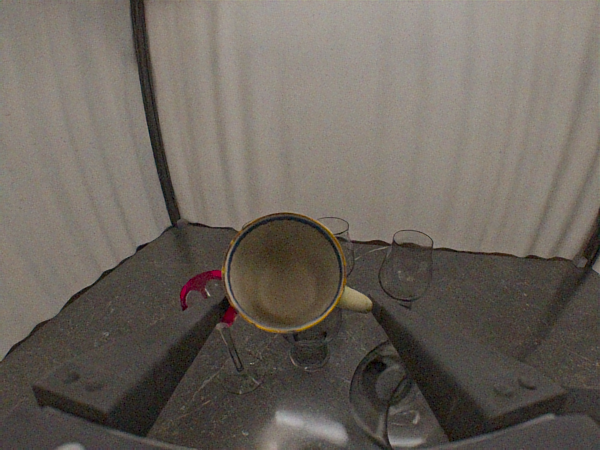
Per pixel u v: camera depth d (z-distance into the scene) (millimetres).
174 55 593
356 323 430
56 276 459
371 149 566
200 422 271
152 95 641
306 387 323
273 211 736
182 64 600
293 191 683
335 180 639
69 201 486
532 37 327
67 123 441
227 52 548
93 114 507
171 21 542
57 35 359
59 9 339
